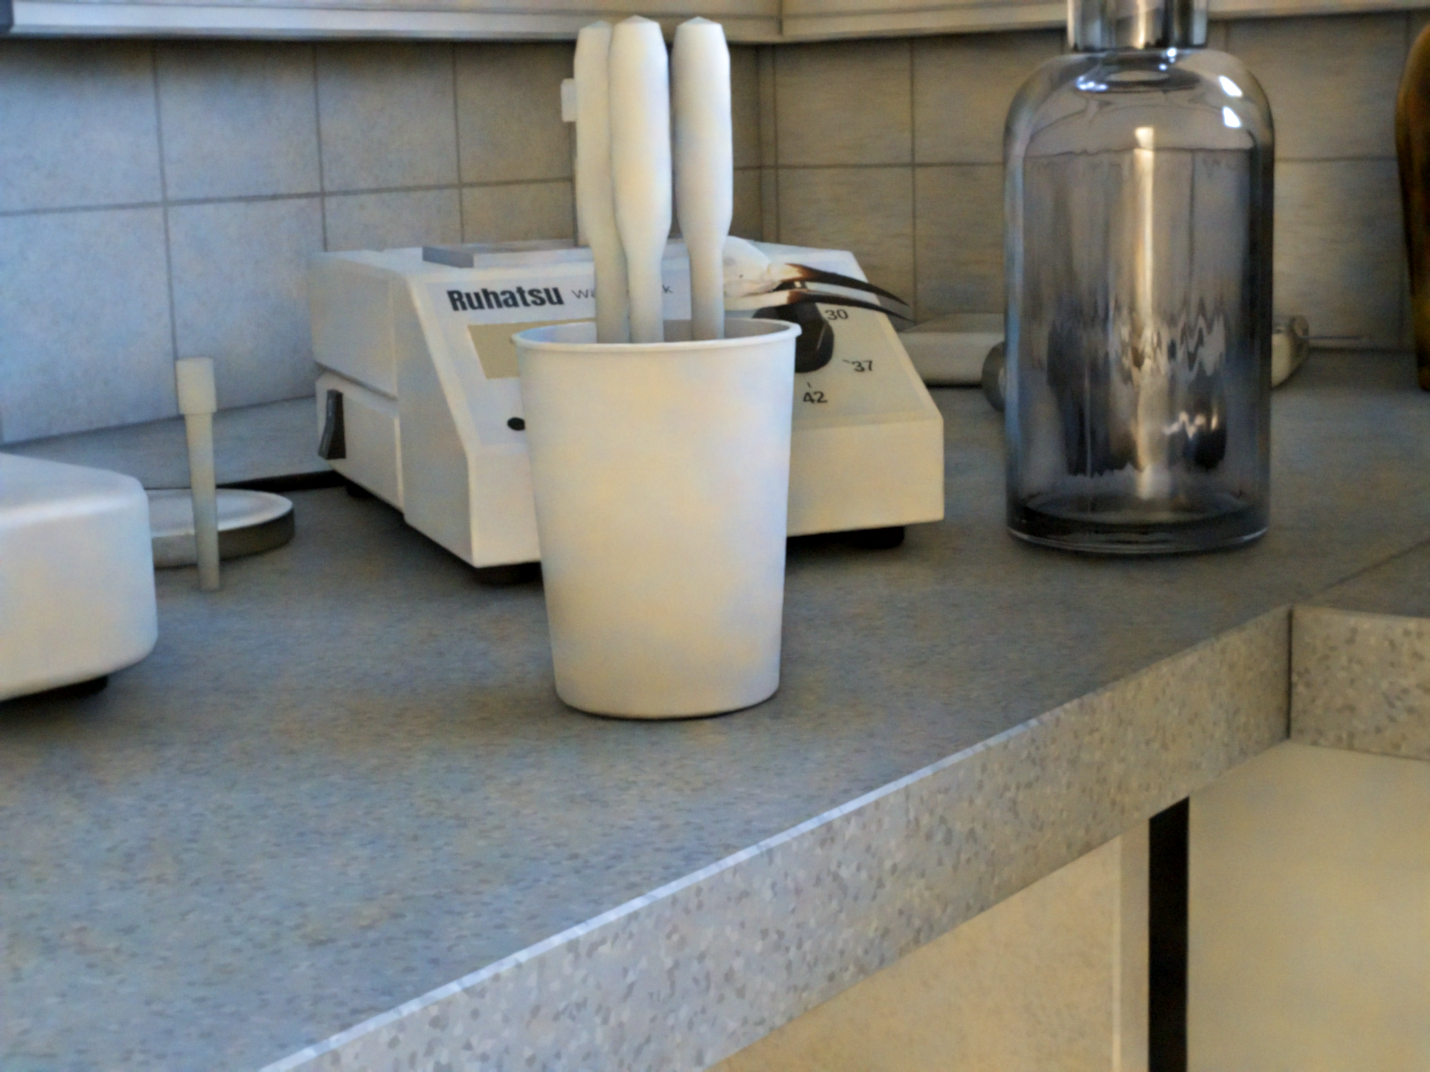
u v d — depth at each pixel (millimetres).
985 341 1099
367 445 774
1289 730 621
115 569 535
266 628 624
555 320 698
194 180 1085
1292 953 655
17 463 581
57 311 1029
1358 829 637
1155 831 1356
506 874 414
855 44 1386
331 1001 357
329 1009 354
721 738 500
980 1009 672
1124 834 638
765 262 589
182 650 601
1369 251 1215
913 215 1380
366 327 758
